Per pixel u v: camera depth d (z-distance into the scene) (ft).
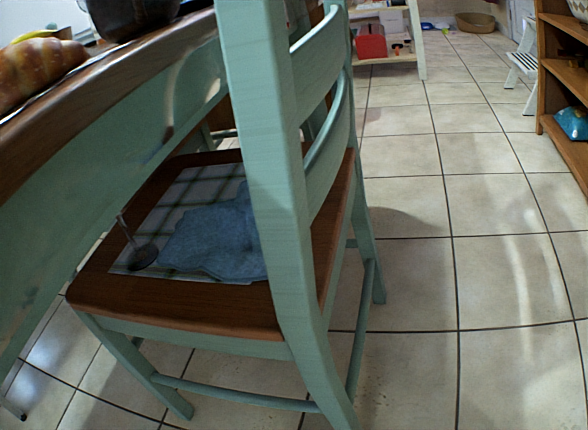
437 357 2.471
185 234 1.794
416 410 2.185
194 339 1.521
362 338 2.194
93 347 3.292
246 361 2.878
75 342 3.386
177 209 2.068
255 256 1.525
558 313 2.344
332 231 1.625
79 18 3.490
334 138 1.272
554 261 2.754
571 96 3.871
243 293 1.456
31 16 2.786
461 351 2.441
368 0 7.536
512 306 2.581
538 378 2.004
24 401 2.771
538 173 3.769
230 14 0.637
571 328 2.183
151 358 3.074
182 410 2.409
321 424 2.293
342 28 1.337
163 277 1.633
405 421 2.143
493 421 1.903
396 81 6.997
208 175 2.304
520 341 2.309
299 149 0.894
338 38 1.222
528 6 6.544
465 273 3.012
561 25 2.763
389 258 3.410
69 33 1.856
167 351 3.111
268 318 1.328
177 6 1.225
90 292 1.666
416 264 3.262
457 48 8.318
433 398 2.217
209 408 2.571
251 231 1.616
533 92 4.611
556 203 3.299
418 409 2.186
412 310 2.882
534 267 2.794
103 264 1.829
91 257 1.910
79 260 0.839
